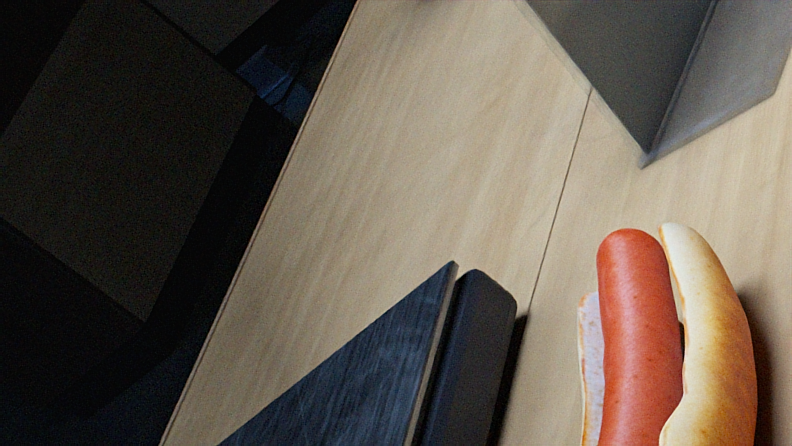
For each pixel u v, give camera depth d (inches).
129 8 194.86
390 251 34.70
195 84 195.98
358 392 27.62
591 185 30.29
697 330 22.30
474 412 26.75
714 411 21.01
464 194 33.90
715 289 23.00
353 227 36.90
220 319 39.05
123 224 181.12
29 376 181.35
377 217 36.31
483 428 26.72
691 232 23.94
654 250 24.25
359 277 34.98
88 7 191.19
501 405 27.76
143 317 177.51
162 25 196.82
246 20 219.44
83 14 190.30
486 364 27.46
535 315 28.75
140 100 189.95
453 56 39.14
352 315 34.03
